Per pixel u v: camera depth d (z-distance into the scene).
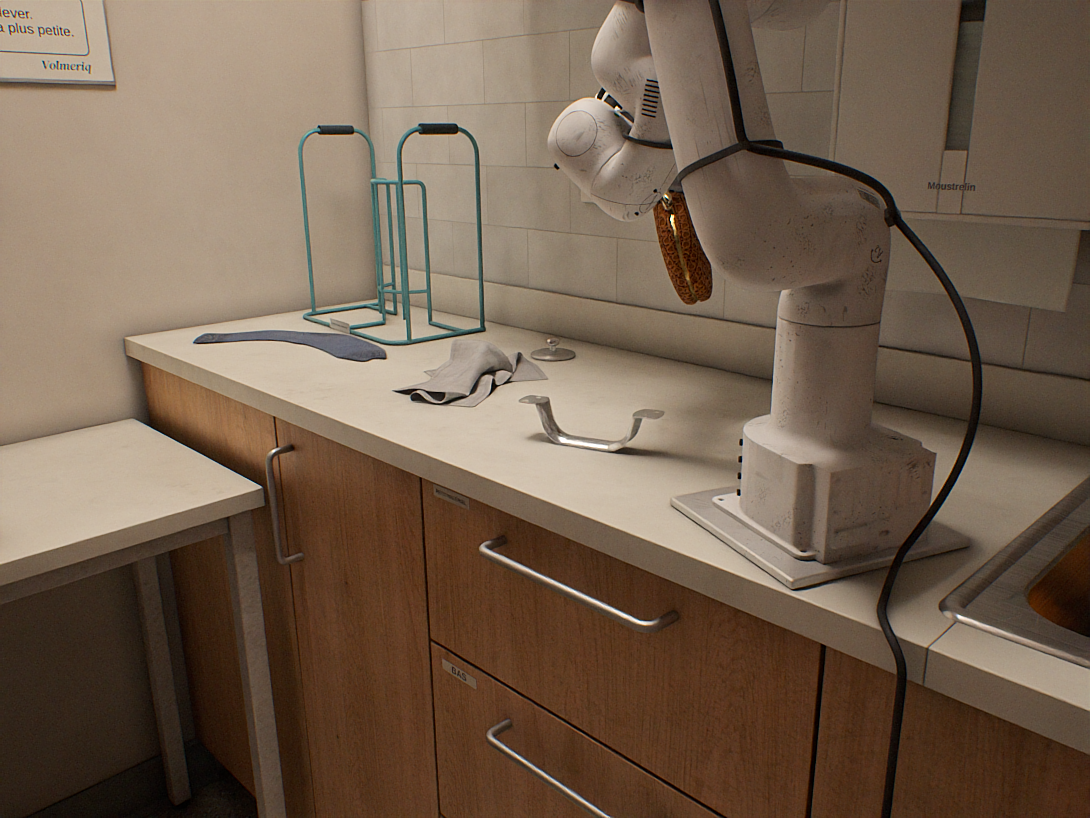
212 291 1.618
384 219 1.802
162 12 1.466
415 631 1.099
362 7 1.707
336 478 1.157
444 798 1.136
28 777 1.561
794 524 0.705
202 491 1.238
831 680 0.685
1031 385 0.999
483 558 0.968
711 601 0.753
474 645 1.015
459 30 1.534
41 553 1.064
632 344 1.399
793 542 0.709
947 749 0.629
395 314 1.690
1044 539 0.748
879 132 0.958
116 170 1.465
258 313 1.689
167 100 1.499
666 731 0.825
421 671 1.109
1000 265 0.956
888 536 0.715
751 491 0.752
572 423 1.060
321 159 1.717
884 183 0.966
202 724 1.727
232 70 1.565
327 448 1.156
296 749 1.434
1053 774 0.579
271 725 1.359
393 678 1.163
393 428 1.046
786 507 0.710
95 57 1.405
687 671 0.790
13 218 1.376
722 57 0.592
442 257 1.697
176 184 1.536
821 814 0.719
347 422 1.069
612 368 1.305
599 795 0.914
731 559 0.722
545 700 0.944
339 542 1.187
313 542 1.240
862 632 0.631
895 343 1.108
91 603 1.577
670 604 0.787
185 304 1.589
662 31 0.629
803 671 0.701
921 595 0.664
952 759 0.627
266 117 1.624
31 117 1.366
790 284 0.646
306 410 1.128
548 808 0.981
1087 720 0.535
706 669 0.773
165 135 1.508
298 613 1.322
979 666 0.577
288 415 1.165
